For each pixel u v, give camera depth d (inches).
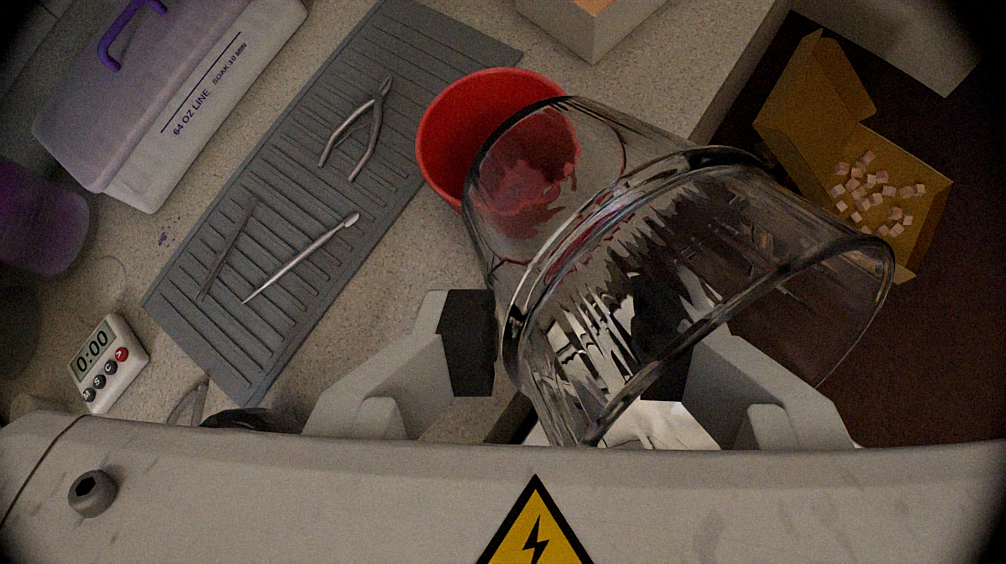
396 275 15.84
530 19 17.13
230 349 16.03
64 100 16.12
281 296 16.16
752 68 44.72
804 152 44.53
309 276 16.17
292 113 17.76
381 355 3.43
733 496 1.98
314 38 18.58
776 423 2.60
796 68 40.37
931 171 45.07
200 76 16.26
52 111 16.12
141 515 2.15
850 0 44.13
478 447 2.38
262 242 16.73
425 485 2.18
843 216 48.18
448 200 11.99
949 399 42.74
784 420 2.61
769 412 2.67
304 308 15.87
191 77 15.98
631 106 15.92
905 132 49.05
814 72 43.86
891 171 48.37
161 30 15.95
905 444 42.66
